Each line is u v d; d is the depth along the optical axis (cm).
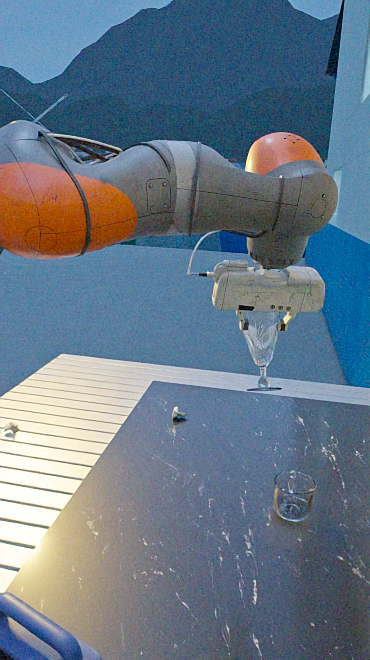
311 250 1053.9
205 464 121.9
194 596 81.0
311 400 164.5
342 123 663.9
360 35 550.9
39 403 151.9
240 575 86.2
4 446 125.3
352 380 397.7
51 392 160.3
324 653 71.4
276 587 83.8
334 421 149.5
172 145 67.9
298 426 145.0
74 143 66.1
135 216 64.4
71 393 160.4
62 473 115.0
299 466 123.1
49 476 113.4
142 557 89.3
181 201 67.2
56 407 149.5
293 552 92.5
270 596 81.8
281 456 127.5
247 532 97.6
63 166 59.4
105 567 86.3
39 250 59.8
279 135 76.6
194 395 163.6
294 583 84.9
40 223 57.2
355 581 85.9
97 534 94.7
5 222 57.3
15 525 96.1
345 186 568.2
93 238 62.0
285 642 73.1
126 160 64.1
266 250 80.9
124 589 81.7
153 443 130.8
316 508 106.4
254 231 81.0
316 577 86.5
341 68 748.5
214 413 150.8
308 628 75.7
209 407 154.9
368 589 84.1
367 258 384.9
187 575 85.5
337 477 118.9
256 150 76.8
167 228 70.0
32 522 97.3
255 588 83.4
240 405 157.6
